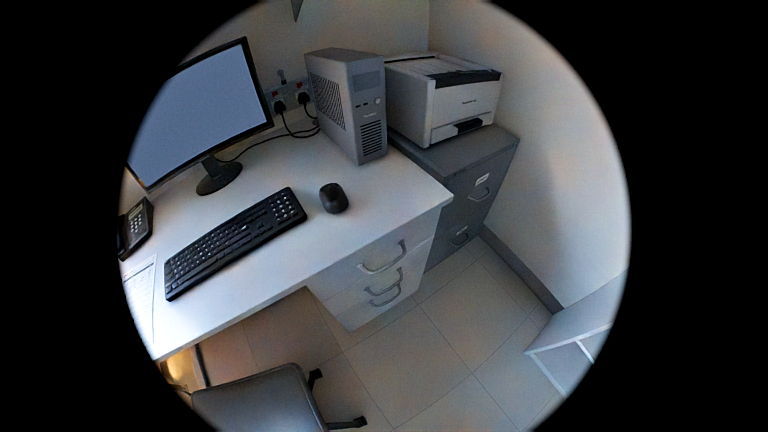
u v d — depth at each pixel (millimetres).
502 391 784
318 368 905
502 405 742
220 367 900
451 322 1027
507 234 1105
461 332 991
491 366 869
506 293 1084
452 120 655
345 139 589
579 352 739
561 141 609
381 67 422
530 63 540
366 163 633
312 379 829
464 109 646
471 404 773
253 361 937
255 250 477
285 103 735
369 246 481
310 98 776
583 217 649
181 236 518
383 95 482
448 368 894
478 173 723
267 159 693
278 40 574
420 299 1114
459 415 750
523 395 748
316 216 525
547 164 713
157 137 422
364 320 975
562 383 672
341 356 962
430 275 1190
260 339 1011
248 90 500
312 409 483
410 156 707
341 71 405
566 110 527
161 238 520
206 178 657
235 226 495
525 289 1082
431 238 713
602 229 580
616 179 462
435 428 726
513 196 957
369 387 869
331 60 413
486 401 770
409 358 941
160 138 430
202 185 635
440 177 627
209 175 633
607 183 501
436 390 837
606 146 451
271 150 726
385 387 865
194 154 534
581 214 654
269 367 923
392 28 737
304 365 936
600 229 589
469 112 669
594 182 551
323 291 554
